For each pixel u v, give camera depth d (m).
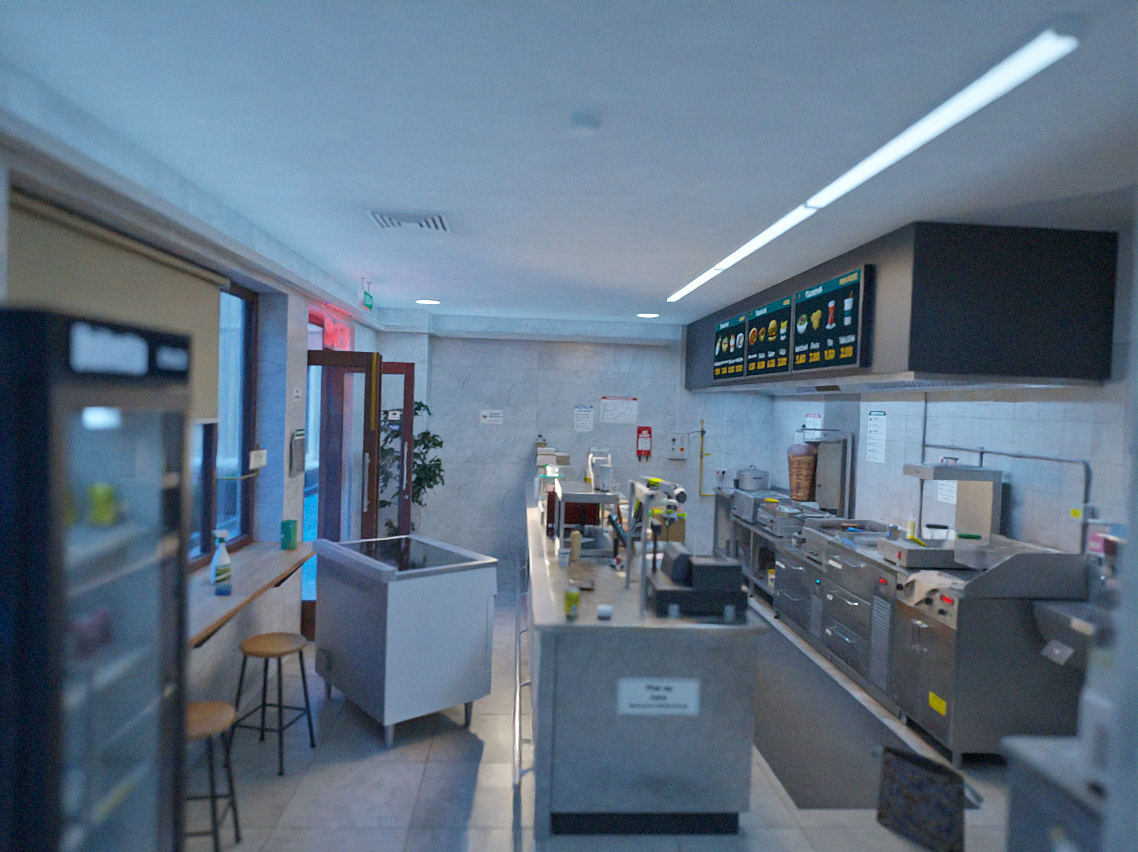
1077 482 3.800
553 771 2.997
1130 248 3.512
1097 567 3.650
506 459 8.255
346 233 4.231
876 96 2.156
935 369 3.549
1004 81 1.921
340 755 3.636
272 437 4.742
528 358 8.233
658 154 2.722
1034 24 1.729
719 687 3.027
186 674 1.991
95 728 1.453
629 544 3.590
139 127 2.621
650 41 1.878
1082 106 2.170
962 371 3.558
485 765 3.588
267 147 2.791
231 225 3.766
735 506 7.479
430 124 2.501
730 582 3.210
